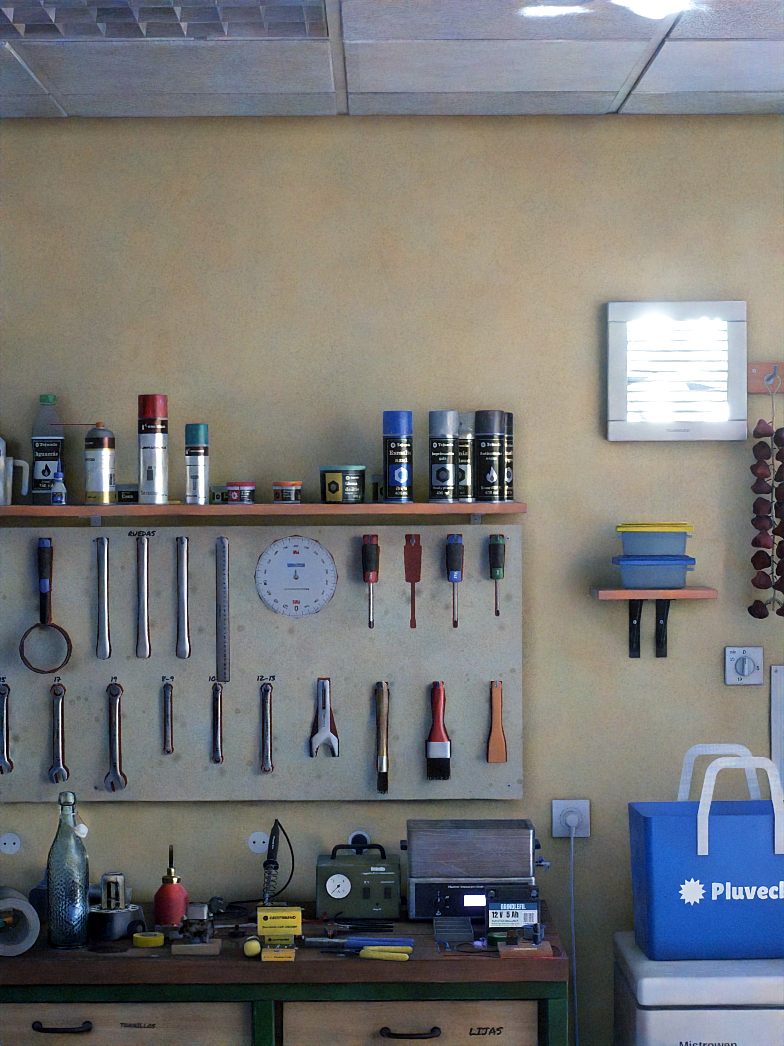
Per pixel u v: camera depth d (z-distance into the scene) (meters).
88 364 5.423
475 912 5.126
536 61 4.723
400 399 5.426
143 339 5.422
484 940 4.937
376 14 4.242
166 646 5.391
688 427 5.400
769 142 5.421
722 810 5.184
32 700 5.391
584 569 5.433
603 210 5.422
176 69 4.789
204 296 5.421
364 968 4.743
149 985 4.771
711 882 4.961
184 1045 4.798
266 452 5.427
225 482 5.428
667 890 4.956
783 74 4.885
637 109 5.335
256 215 5.419
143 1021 4.797
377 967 4.743
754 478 5.432
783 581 5.348
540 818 5.441
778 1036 4.800
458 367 5.426
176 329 5.422
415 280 5.423
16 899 4.800
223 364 5.424
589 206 5.422
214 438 5.426
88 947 4.889
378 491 5.347
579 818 5.406
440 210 5.421
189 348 5.423
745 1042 4.799
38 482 5.349
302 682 5.393
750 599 5.436
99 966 4.741
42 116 5.384
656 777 5.441
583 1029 5.448
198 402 5.425
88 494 5.232
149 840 5.438
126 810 5.437
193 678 5.392
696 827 4.953
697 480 5.431
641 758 5.440
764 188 5.422
